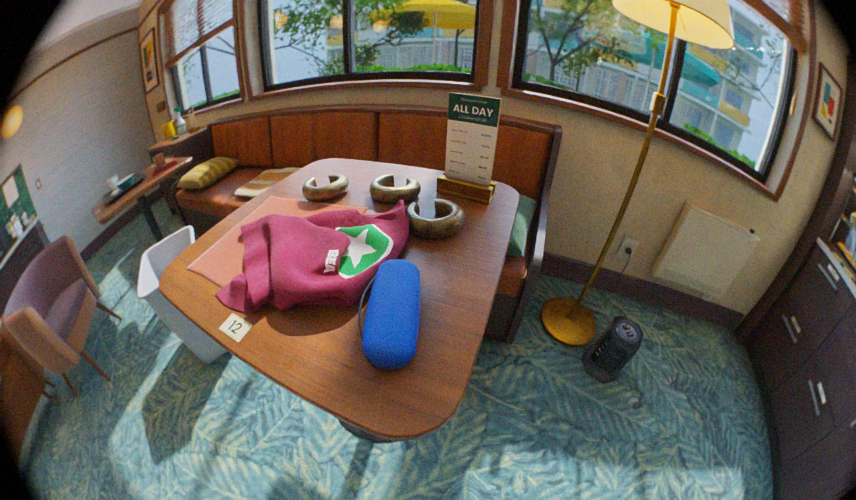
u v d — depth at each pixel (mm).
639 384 1013
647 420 880
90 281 787
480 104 467
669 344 1167
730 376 965
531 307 1353
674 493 615
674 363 1078
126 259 1475
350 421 246
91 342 832
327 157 1319
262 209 543
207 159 1565
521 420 930
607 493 685
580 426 898
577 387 1025
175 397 814
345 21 1033
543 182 1121
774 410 636
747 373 953
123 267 1397
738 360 1032
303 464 754
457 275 409
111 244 1644
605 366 1014
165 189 1762
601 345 1009
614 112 972
